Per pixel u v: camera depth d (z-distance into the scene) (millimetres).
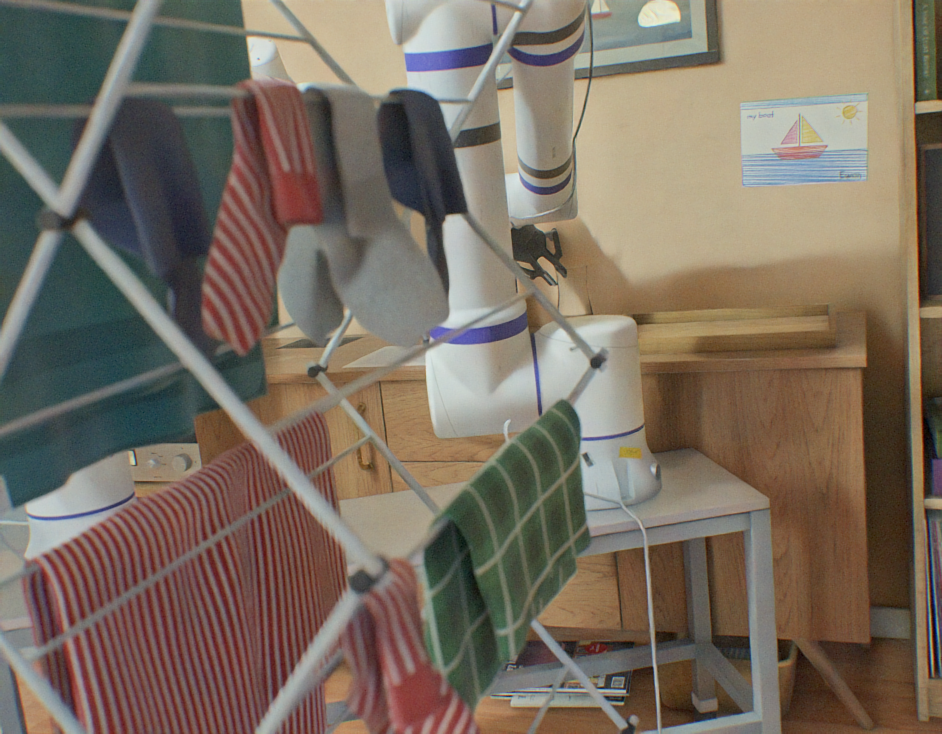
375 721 713
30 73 832
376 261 900
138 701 847
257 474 1038
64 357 867
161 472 2477
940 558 1970
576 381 1664
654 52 2275
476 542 796
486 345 1642
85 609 802
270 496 1056
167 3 994
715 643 2292
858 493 1891
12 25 815
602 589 2097
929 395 2213
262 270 727
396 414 2168
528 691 2270
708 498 1683
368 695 696
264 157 753
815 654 2044
